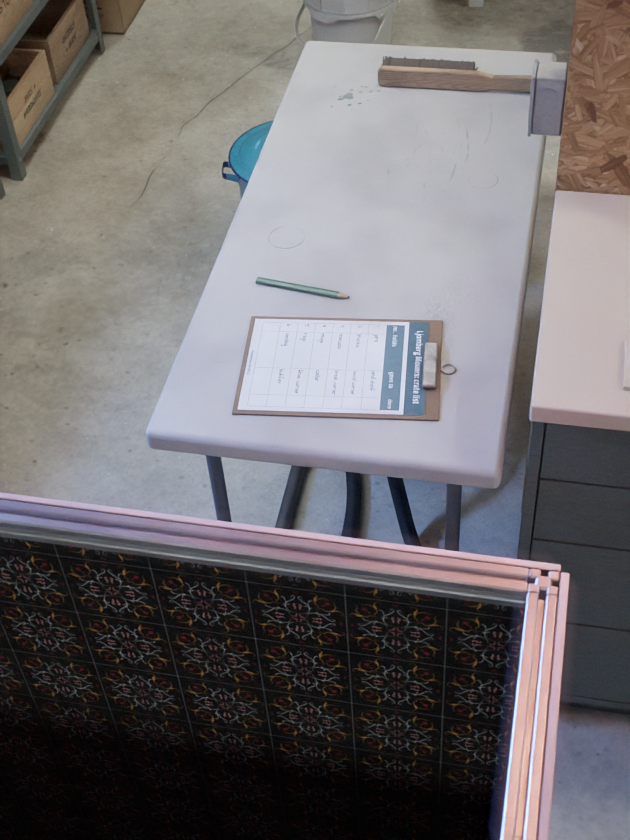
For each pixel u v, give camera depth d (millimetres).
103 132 3821
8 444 2892
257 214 2228
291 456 1823
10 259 3394
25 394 3009
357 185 2273
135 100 3944
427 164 2307
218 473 2009
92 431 2905
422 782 1044
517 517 2646
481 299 2026
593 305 1818
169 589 908
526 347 3020
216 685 997
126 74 4062
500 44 4054
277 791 1114
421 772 1031
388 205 2224
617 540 1879
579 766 2230
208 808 1172
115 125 3846
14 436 2909
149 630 957
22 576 938
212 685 999
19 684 1069
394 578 806
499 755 983
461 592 803
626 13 1787
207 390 1913
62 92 3880
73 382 3029
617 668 2126
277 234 2183
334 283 2077
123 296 3252
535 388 1704
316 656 933
